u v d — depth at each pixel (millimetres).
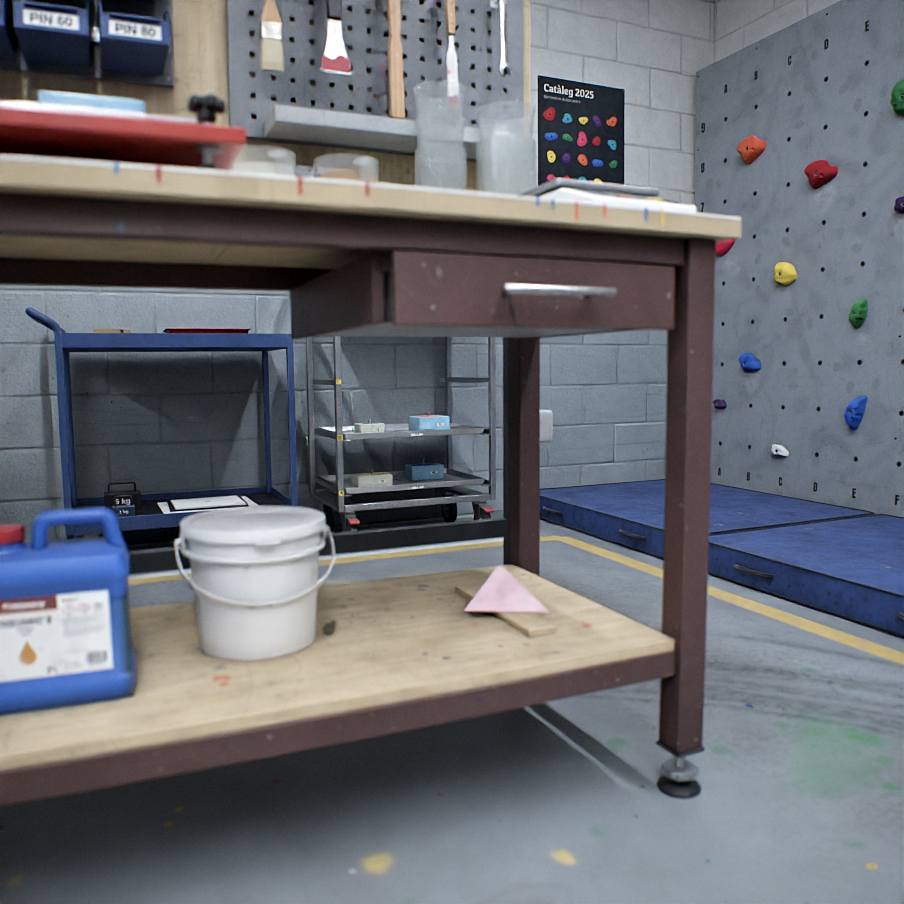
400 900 999
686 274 1157
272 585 1139
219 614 1142
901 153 2964
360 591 1510
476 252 1025
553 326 1074
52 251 1203
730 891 1004
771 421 3647
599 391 3971
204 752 942
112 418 3085
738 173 3751
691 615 1211
